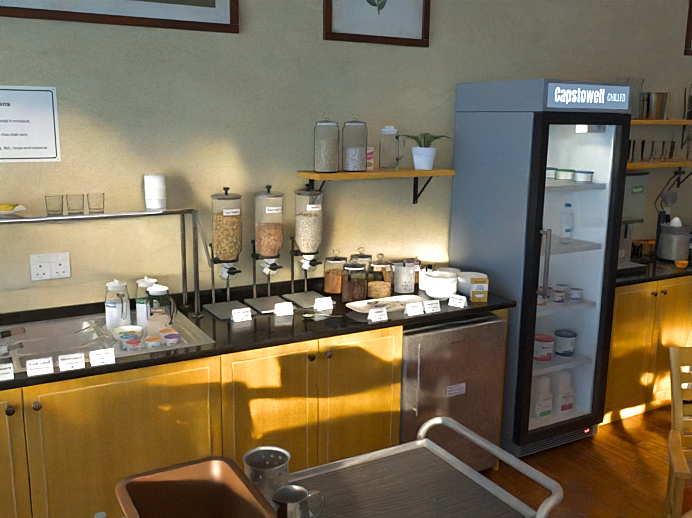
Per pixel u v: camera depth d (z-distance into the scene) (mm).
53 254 2932
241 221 3335
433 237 3924
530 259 3376
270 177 3368
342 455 3047
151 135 3054
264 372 2781
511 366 3562
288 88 3331
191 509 1570
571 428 3735
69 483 2472
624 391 4031
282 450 1677
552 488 1648
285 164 3395
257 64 3234
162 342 2766
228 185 3270
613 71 4394
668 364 4196
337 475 1817
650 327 4044
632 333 3972
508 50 3949
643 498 3302
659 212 4414
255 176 3329
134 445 2566
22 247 2877
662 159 4781
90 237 3004
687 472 2249
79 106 2888
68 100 2863
